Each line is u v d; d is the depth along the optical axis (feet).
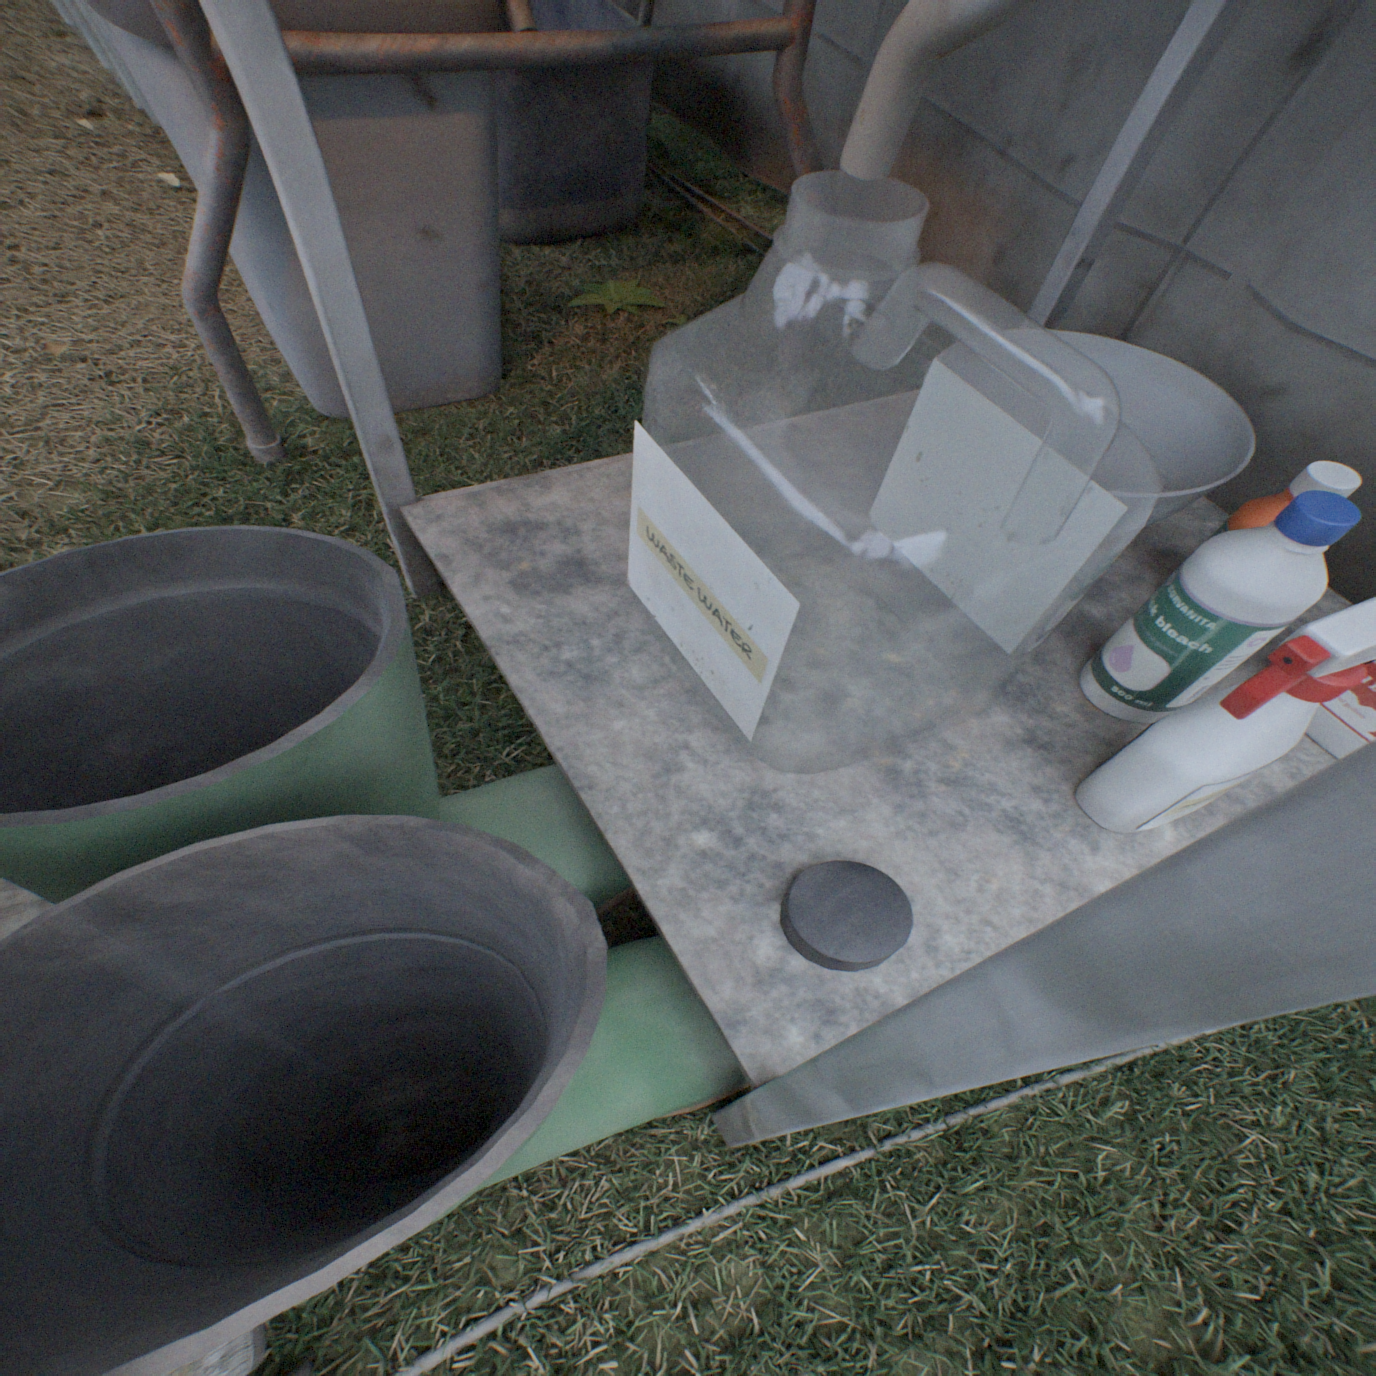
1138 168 2.331
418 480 2.907
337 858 0.838
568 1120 1.423
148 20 2.020
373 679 0.899
